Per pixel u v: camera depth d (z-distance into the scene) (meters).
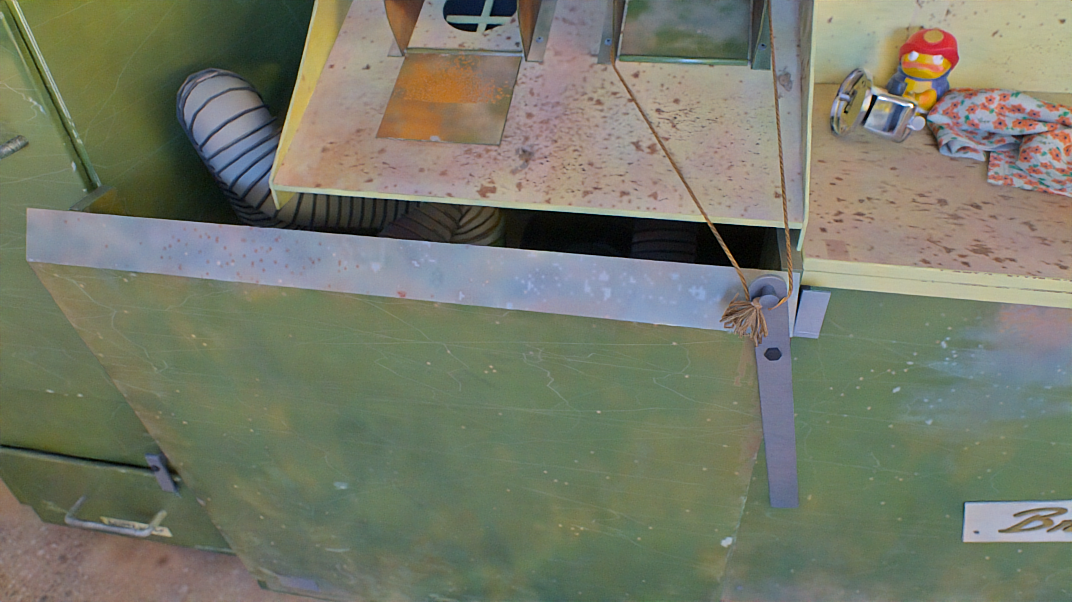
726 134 0.616
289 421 0.737
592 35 0.697
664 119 0.632
